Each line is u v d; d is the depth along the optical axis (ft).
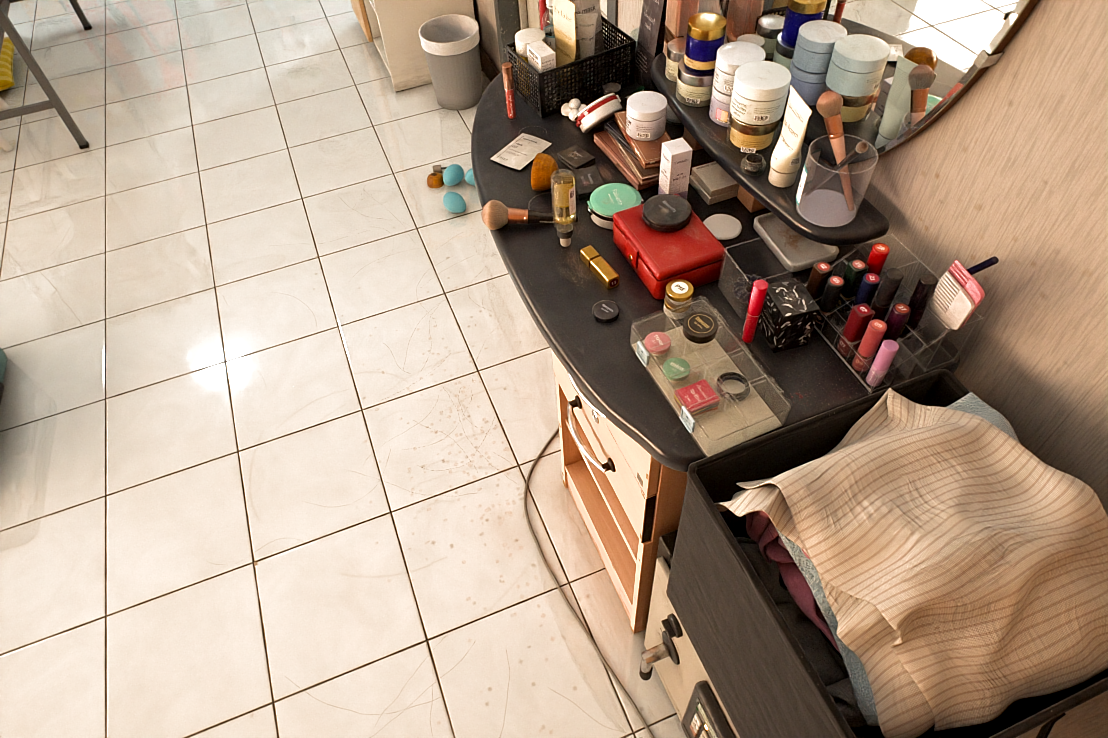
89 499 5.443
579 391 3.304
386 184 7.668
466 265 6.821
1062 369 2.563
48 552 5.185
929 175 2.852
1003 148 2.502
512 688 4.440
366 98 8.753
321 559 5.039
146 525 5.279
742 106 3.158
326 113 8.593
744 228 3.433
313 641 4.685
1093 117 2.179
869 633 2.058
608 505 4.201
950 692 2.010
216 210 7.547
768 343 2.977
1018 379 2.761
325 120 8.499
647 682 4.419
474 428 5.658
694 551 2.694
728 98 3.360
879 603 2.031
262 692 4.504
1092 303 2.375
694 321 2.827
